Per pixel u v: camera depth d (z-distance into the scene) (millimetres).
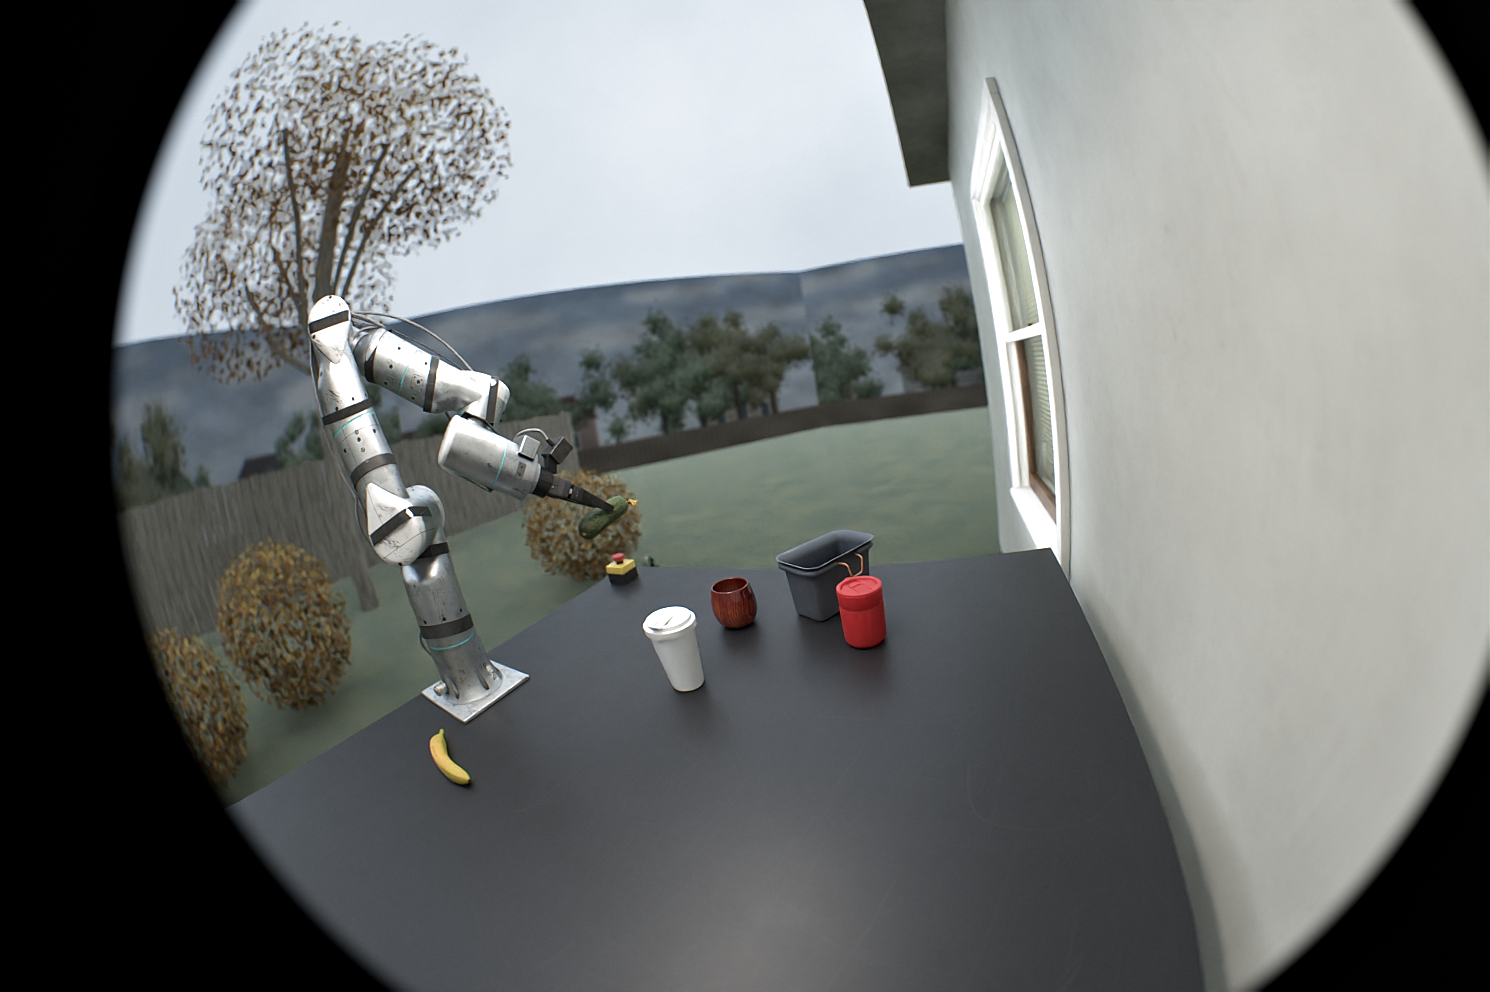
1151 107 364
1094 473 895
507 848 299
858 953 215
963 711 581
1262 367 291
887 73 1801
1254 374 306
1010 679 628
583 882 282
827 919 263
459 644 625
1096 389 832
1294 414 247
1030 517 1660
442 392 690
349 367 504
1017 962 163
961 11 1079
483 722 561
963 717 568
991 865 299
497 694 647
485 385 768
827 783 480
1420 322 87
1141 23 296
